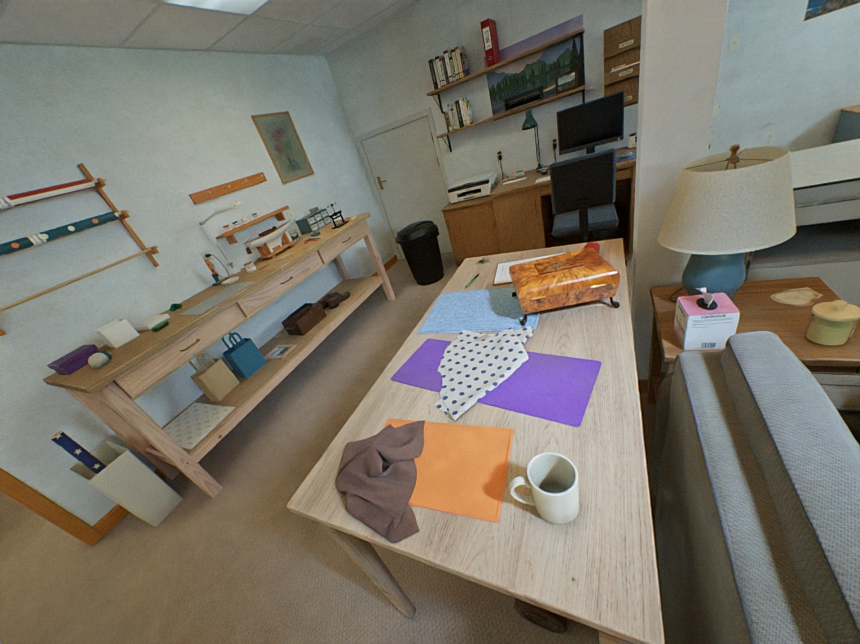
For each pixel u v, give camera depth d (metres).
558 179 2.332
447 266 3.844
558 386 0.819
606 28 2.543
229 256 2.566
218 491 1.914
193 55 2.349
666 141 1.059
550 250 1.515
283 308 2.993
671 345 1.023
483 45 2.893
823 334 0.854
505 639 1.027
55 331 1.754
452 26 2.902
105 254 1.930
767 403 0.521
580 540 0.536
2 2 1.368
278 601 1.321
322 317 2.835
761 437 0.510
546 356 0.923
